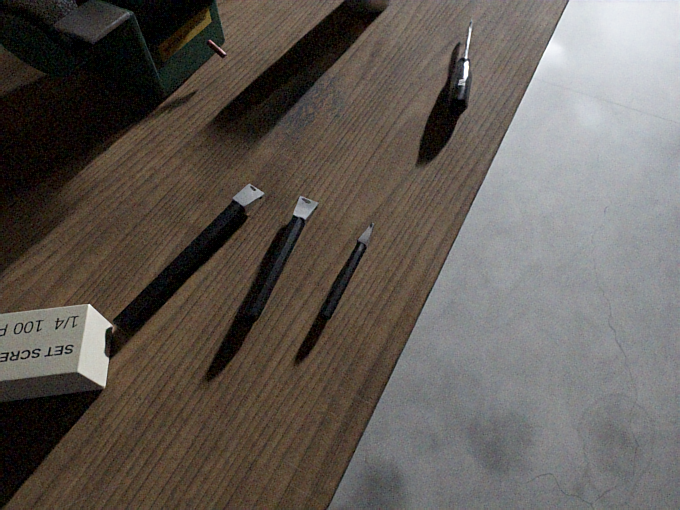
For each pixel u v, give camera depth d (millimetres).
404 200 512
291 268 465
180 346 422
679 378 1312
